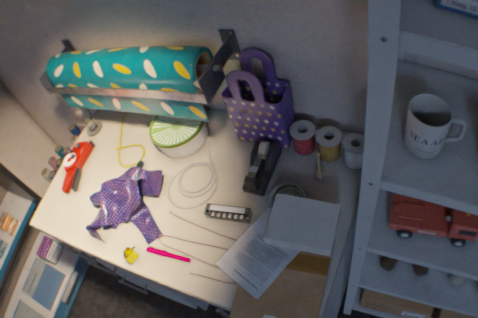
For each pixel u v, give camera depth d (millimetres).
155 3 824
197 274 957
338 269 909
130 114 1284
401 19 345
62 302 1886
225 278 938
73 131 1479
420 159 622
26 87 1488
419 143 586
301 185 1014
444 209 841
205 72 826
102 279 2032
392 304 1378
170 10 838
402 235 873
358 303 1559
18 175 1845
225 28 852
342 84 899
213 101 1172
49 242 1895
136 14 880
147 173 1129
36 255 2016
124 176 1118
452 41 319
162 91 895
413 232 860
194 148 1116
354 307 1555
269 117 963
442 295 1129
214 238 993
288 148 1076
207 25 859
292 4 716
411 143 605
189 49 825
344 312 1679
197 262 972
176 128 1107
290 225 866
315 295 871
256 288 907
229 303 907
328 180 1005
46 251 1872
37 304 1861
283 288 894
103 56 909
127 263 1011
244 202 1024
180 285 952
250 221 992
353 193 973
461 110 653
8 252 1568
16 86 1509
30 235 2020
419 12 348
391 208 873
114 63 894
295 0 702
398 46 358
